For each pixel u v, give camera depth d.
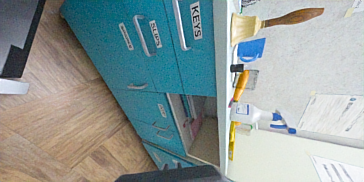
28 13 0.363
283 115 0.382
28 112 0.483
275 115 0.387
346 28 0.412
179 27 0.240
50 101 0.536
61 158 0.586
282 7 0.458
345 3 0.385
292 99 0.624
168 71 0.374
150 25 0.311
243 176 0.580
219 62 0.256
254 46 0.464
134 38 0.367
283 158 0.616
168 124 0.581
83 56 0.633
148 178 0.084
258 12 0.500
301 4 0.431
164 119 0.572
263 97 0.695
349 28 0.409
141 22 0.320
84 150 0.673
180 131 0.599
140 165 1.086
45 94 0.521
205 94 0.351
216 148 0.711
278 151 0.654
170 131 0.614
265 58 0.581
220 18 0.209
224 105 0.316
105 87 0.749
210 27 0.242
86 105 0.664
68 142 0.606
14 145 0.459
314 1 0.413
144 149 1.116
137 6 0.299
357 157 0.553
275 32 0.509
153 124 0.624
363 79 0.459
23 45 0.359
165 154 0.826
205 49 0.274
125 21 0.346
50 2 0.512
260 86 0.668
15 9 0.342
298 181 0.519
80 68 0.626
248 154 0.674
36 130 0.506
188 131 0.697
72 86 0.602
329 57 0.471
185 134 0.660
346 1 0.382
